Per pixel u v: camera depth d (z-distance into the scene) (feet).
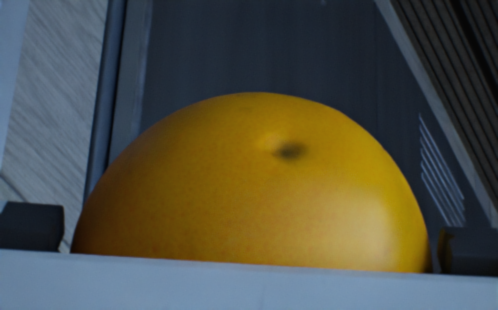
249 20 3.777
